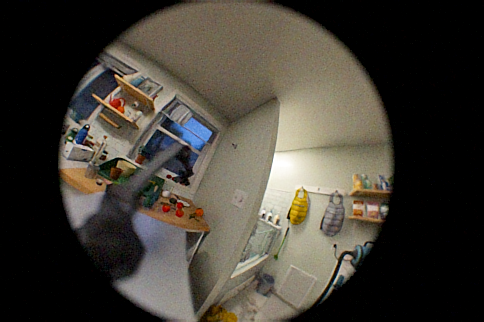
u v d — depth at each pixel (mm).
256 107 1048
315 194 871
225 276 325
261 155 591
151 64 641
